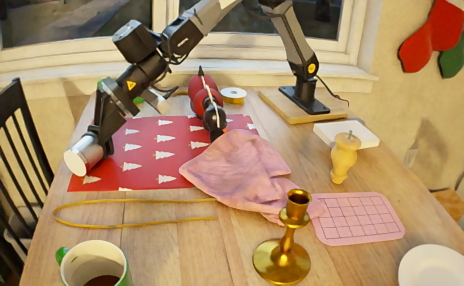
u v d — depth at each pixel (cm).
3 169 108.3
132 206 54.2
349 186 63.3
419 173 154.3
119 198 55.6
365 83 117.3
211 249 47.7
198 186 59.2
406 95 125.3
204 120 70.5
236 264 45.5
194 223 52.2
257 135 77.9
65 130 106.1
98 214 51.5
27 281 37.3
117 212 52.5
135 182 59.8
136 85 60.7
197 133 77.2
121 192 57.0
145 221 51.5
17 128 71.7
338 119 90.0
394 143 138.5
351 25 118.1
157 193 57.8
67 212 50.8
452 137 145.8
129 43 55.7
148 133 75.6
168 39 59.9
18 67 98.7
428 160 150.6
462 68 123.2
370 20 110.7
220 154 68.7
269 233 51.4
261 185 58.2
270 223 53.4
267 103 95.2
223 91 94.4
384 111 127.6
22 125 101.1
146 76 62.0
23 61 98.2
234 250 47.9
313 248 48.9
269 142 76.0
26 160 108.7
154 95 65.1
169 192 58.3
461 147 152.1
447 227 52.9
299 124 85.2
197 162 65.7
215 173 63.9
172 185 60.1
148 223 50.7
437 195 156.2
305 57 82.4
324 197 59.5
